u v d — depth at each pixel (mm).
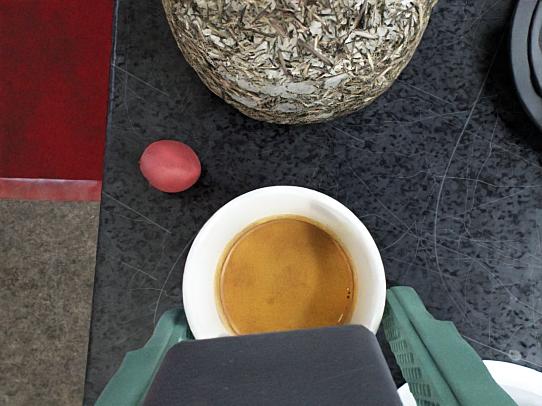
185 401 68
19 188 1324
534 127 243
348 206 243
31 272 1300
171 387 72
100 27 1369
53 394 1258
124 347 241
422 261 238
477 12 252
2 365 1274
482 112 246
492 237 238
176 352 82
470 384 127
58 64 1362
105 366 240
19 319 1286
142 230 247
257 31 196
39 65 1365
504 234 238
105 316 243
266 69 197
